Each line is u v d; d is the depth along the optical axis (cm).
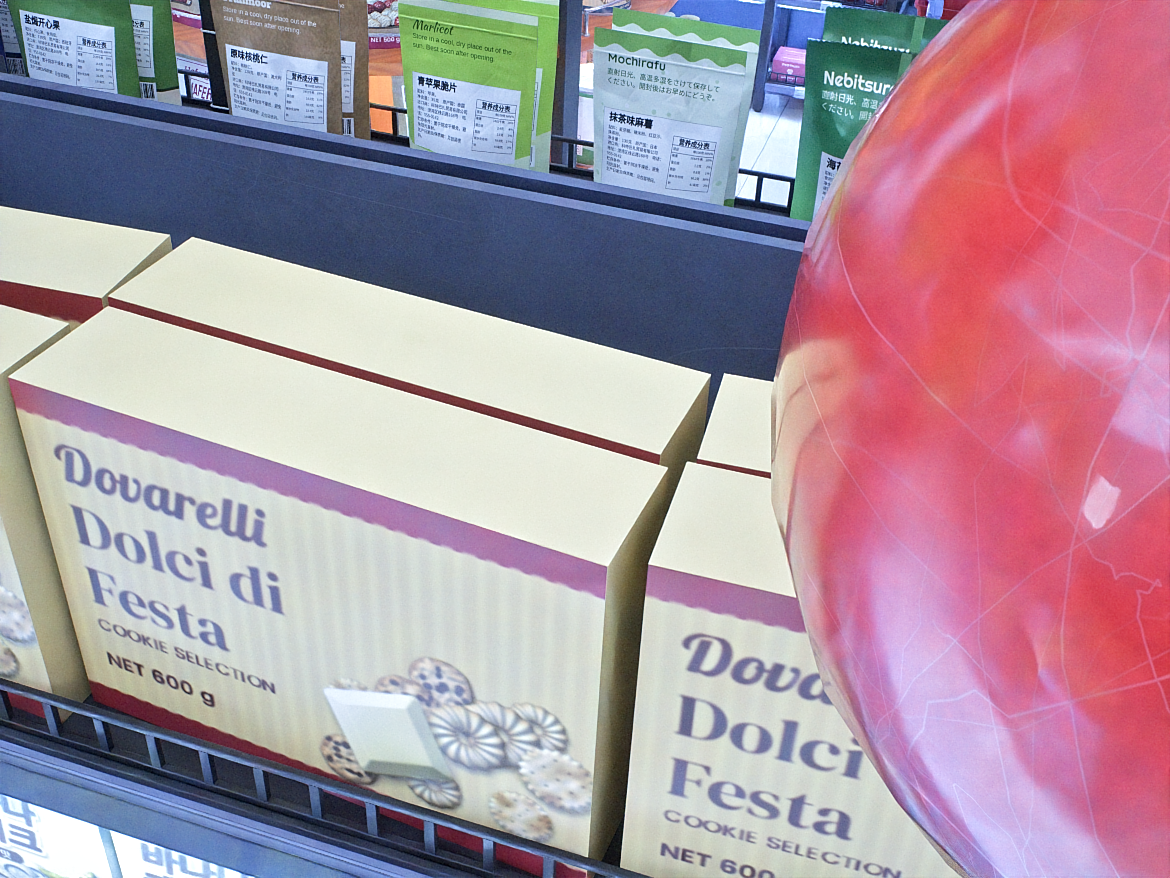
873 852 58.8
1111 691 17.1
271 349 64.6
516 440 58.9
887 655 20.7
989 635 18.4
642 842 63.1
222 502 60.0
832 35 110.6
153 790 70.2
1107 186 17.2
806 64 104.4
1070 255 17.3
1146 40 17.7
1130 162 17.1
